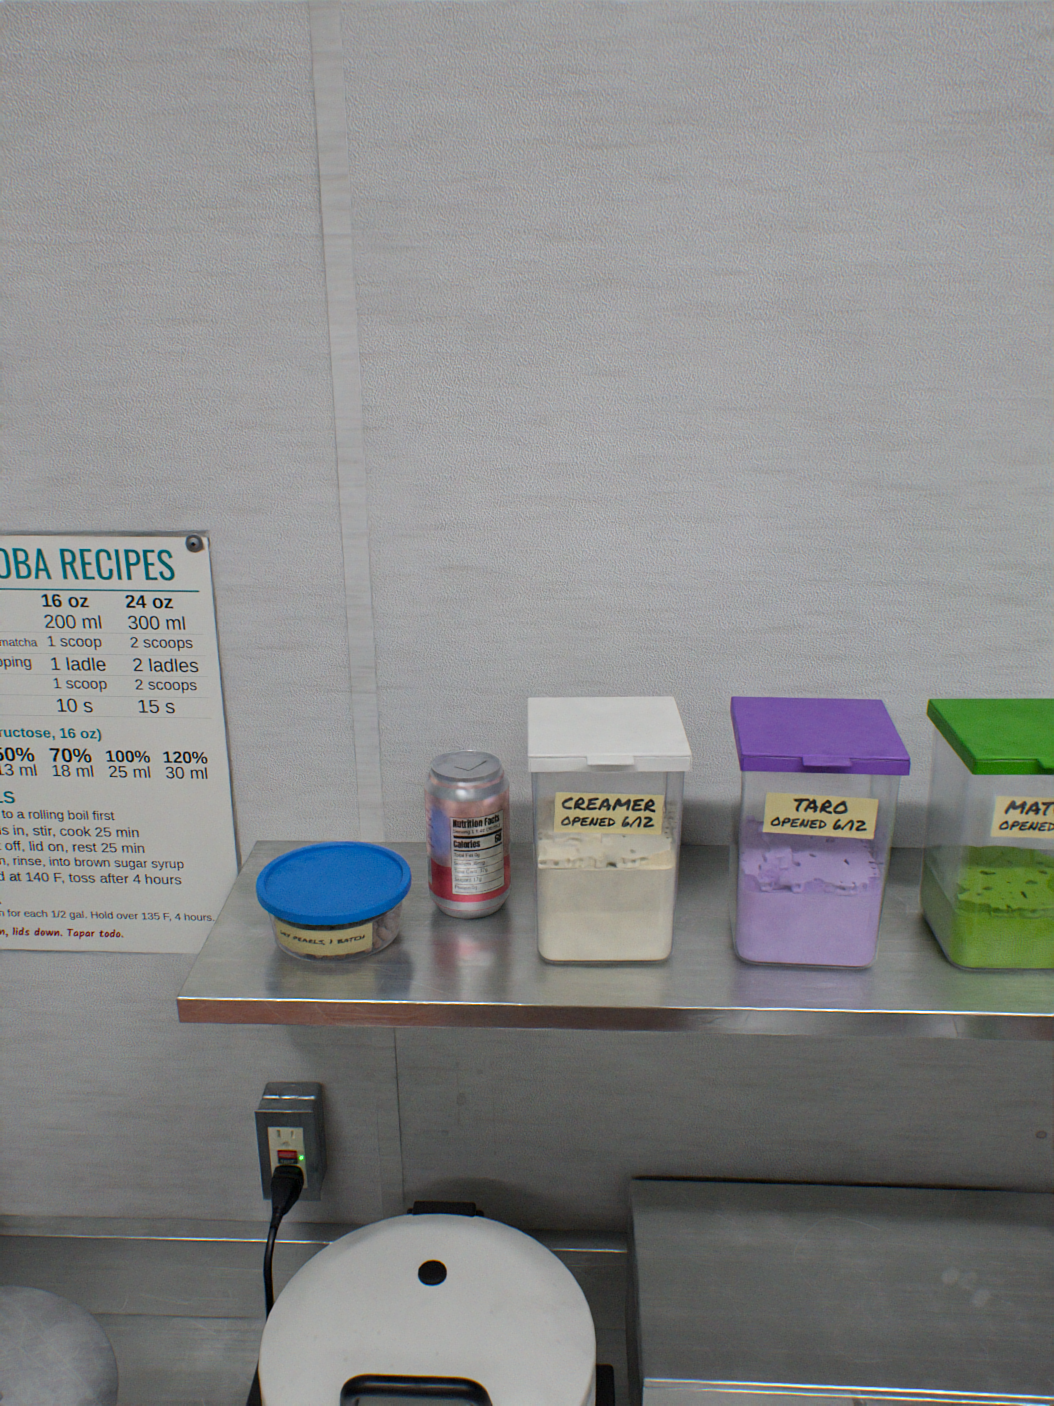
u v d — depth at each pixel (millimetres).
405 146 918
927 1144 1205
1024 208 911
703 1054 1183
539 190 923
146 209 943
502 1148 1235
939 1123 1196
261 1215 1281
